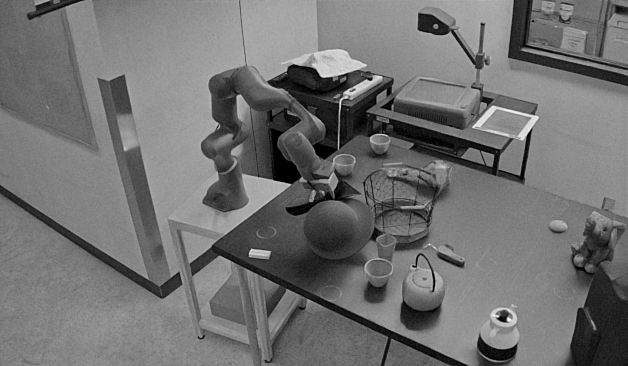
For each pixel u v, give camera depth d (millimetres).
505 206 2446
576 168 3158
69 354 2972
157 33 2733
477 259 2167
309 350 2975
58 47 2706
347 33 3679
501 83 3203
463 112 2856
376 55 3628
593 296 1603
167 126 2979
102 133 2847
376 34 3552
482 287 2038
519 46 3021
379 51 3600
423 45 3391
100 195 3198
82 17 2477
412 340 1849
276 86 3284
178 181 3169
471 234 2297
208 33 3014
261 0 3271
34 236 3884
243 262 2227
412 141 3037
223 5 3038
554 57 2930
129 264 3401
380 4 3429
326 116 3245
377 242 2133
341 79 3202
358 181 2659
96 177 3123
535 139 3236
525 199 2483
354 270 2150
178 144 3085
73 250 3741
